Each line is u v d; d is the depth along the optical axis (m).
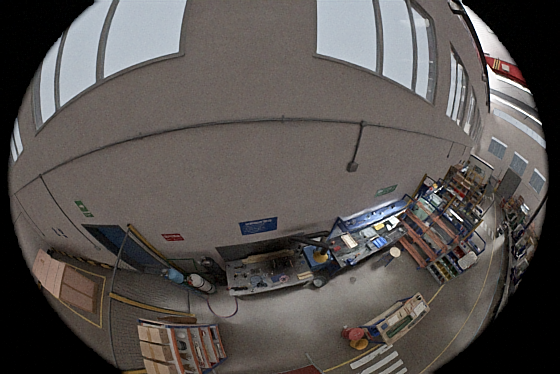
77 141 0.557
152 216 1.361
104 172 0.874
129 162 0.952
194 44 0.613
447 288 1.352
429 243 2.789
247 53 0.778
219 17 0.509
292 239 1.939
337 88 1.110
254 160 1.340
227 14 0.505
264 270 2.218
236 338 1.344
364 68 1.056
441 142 2.307
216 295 2.191
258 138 1.226
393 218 3.217
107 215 1.120
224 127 1.089
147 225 1.412
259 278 2.077
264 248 2.343
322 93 1.114
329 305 2.049
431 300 1.323
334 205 2.134
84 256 1.316
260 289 1.892
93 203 0.953
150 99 0.752
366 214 2.611
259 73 0.902
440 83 1.256
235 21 0.569
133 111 0.742
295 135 1.301
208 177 1.306
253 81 0.931
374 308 1.761
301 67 0.936
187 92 0.835
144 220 1.356
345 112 1.278
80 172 0.711
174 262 2.065
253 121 1.104
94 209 0.993
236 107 1.021
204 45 0.645
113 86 0.529
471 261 0.965
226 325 1.589
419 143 1.963
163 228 1.513
